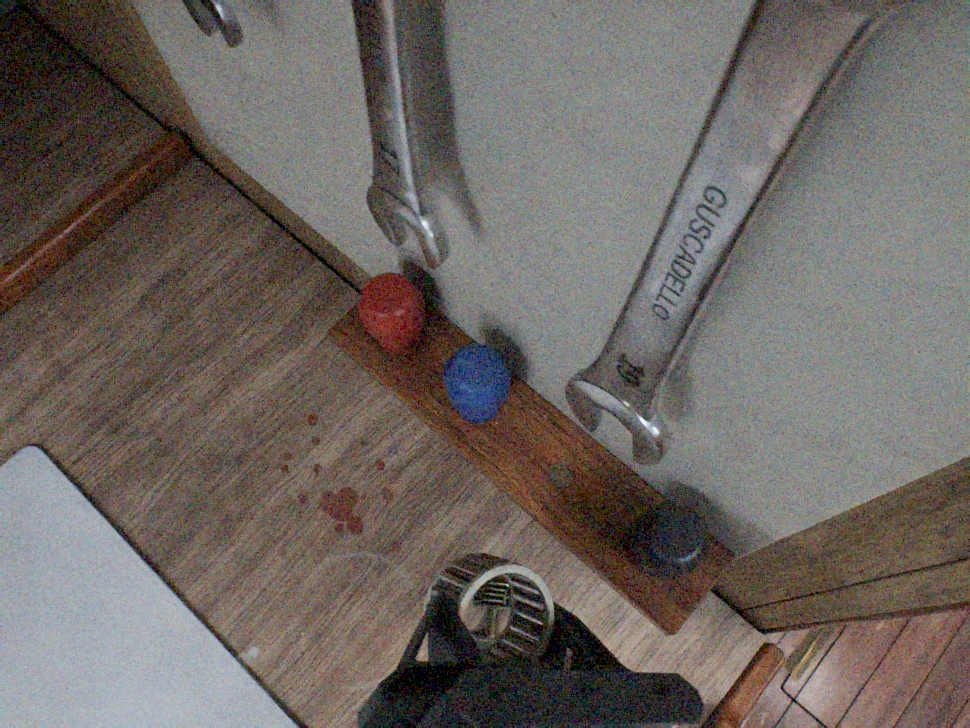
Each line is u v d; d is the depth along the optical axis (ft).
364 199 1.291
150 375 1.850
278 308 1.905
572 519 1.317
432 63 0.811
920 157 0.480
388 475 1.750
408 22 0.784
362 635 1.630
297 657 1.618
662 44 0.562
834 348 0.684
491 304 1.231
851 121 0.496
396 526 1.709
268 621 1.645
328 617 1.645
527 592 1.202
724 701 1.564
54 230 1.892
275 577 1.677
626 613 1.633
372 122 0.814
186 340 1.880
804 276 0.641
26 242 1.989
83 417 1.817
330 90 1.053
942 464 0.698
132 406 1.823
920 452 0.708
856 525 0.976
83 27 1.948
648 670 1.593
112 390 1.839
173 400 1.826
